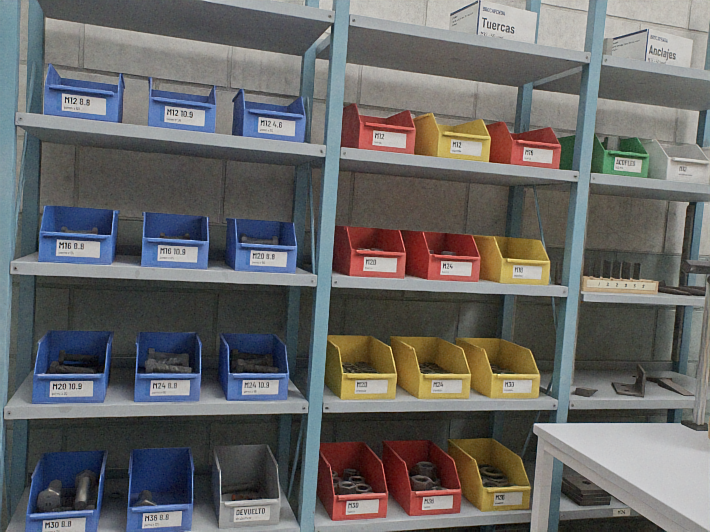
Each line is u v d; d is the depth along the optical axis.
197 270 1.578
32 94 1.720
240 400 1.653
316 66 2.051
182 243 1.582
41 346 1.591
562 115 2.309
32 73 1.738
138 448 1.993
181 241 1.570
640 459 1.550
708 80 1.949
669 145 2.444
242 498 1.826
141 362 1.808
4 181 1.449
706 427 1.828
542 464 1.744
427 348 2.047
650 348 2.495
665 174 1.964
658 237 2.464
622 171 1.915
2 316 1.470
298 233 1.988
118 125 1.502
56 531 1.556
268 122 1.616
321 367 1.688
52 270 1.488
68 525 1.562
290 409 1.671
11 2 1.426
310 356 1.694
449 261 1.784
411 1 2.120
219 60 1.968
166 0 1.549
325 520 1.752
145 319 1.968
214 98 1.599
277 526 1.700
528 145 1.823
